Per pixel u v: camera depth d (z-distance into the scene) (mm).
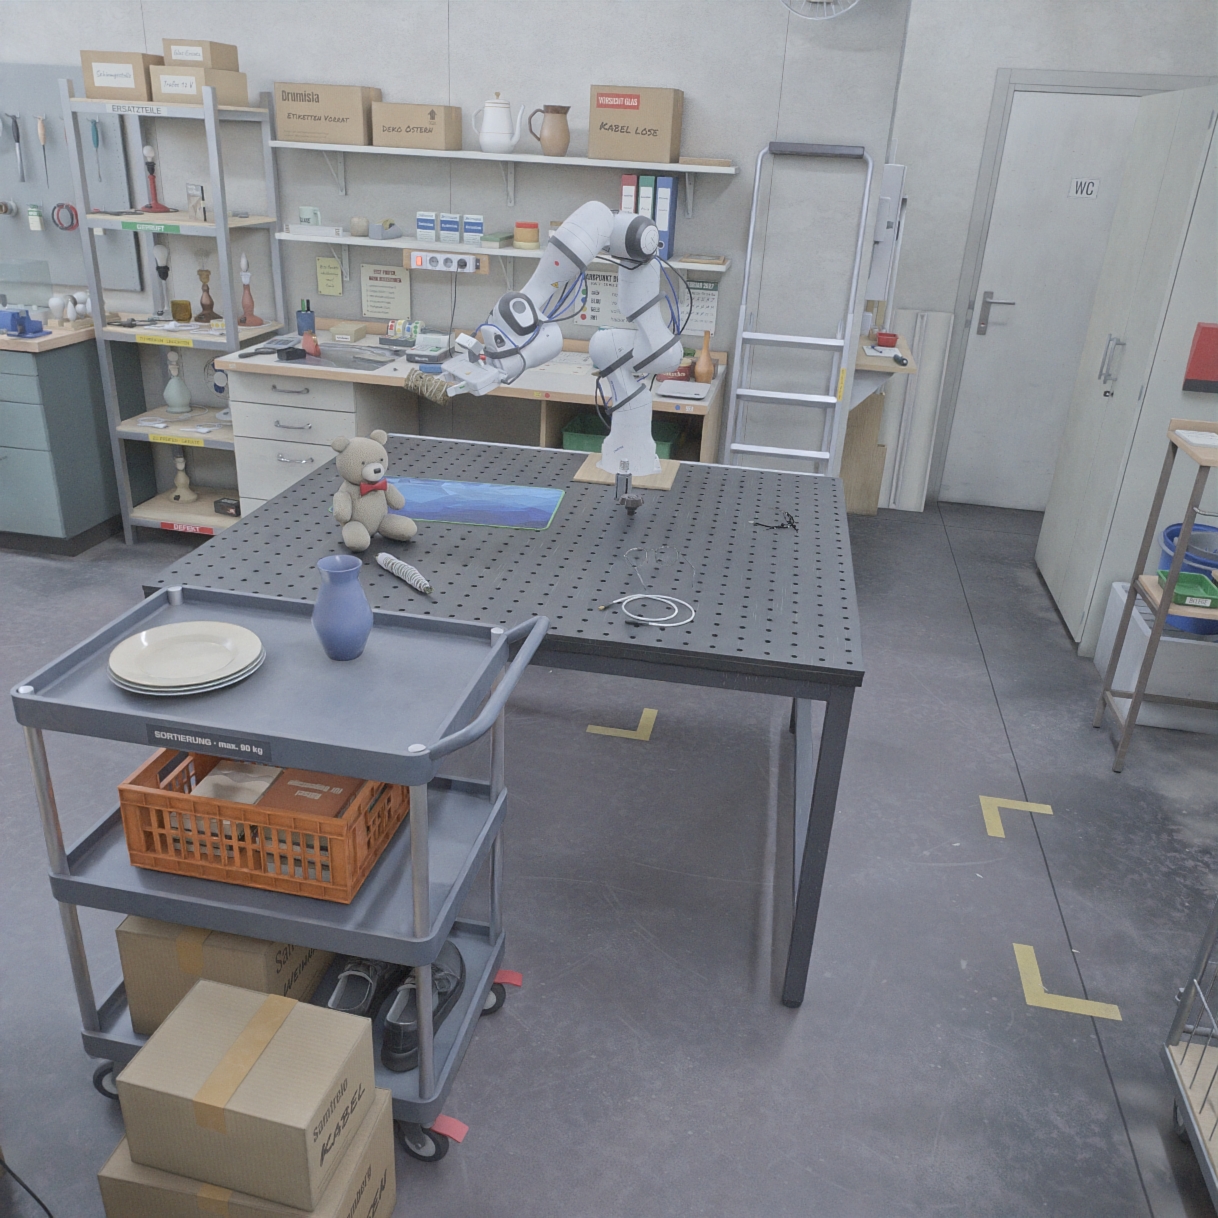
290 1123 1464
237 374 3923
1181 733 3499
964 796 3091
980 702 3627
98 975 2287
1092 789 3160
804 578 2344
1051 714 3574
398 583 2206
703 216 4025
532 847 2770
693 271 4112
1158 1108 2104
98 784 2932
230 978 1833
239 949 1809
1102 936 2563
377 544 2404
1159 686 3466
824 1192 1898
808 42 3731
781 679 1989
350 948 1681
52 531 4301
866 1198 1892
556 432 3984
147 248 4443
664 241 3864
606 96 3708
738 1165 1940
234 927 1712
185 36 4127
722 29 3766
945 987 2380
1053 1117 2071
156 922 1860
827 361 4149
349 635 1790
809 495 2902
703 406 3560
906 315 5297
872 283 4379
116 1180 1563
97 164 4319
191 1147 1533
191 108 3768
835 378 4056
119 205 4416
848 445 5296
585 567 2339
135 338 4163
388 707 1691
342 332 4236
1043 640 4119
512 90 3978
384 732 1621
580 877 2668
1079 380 4398
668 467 3050
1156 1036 2277
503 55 3936
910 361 4373
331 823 1691
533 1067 2120
